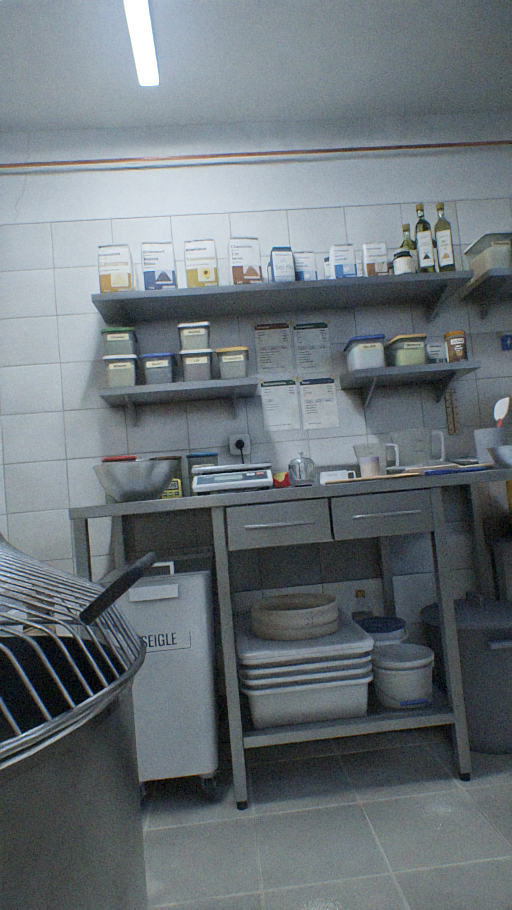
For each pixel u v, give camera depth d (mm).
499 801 1527
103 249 2111
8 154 2364
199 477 1769
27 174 2363
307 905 1208
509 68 2254
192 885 1303
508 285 2304
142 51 1921
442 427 2396
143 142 2404
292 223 2416
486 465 1874
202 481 1734
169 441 2318
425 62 2181
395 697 1715
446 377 2276
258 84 2221
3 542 739
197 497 1614
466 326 2434
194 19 1894
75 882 427
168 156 2353
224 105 2323
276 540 1632
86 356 2321
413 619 2331
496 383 2424
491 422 2411
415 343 2182
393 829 1446
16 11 1804
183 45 1999
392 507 1660
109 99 2230
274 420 2350
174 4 1830
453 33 2051
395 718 1646
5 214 2344
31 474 2273
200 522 2303
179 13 1865
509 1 1933
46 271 2335
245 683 1647
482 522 2309
